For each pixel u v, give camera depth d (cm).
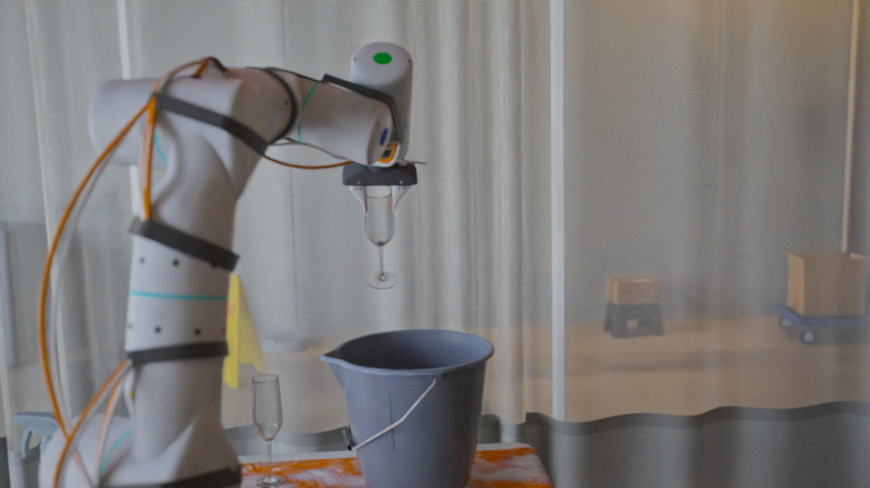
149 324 86.8
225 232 90.0
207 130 88.8
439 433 152.4
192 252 87.0
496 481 166.4
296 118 118.8
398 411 150.6
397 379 149.0
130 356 86.3
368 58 130.2
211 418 88.7
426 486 155.1
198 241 87.2
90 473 88.5
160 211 87.0
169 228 86.5
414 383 149.0
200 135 89.1
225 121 88.0
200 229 87.6
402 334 176.5
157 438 86.1
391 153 140.5
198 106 88.7
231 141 88.9
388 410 151.1
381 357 174.9
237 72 106.4
